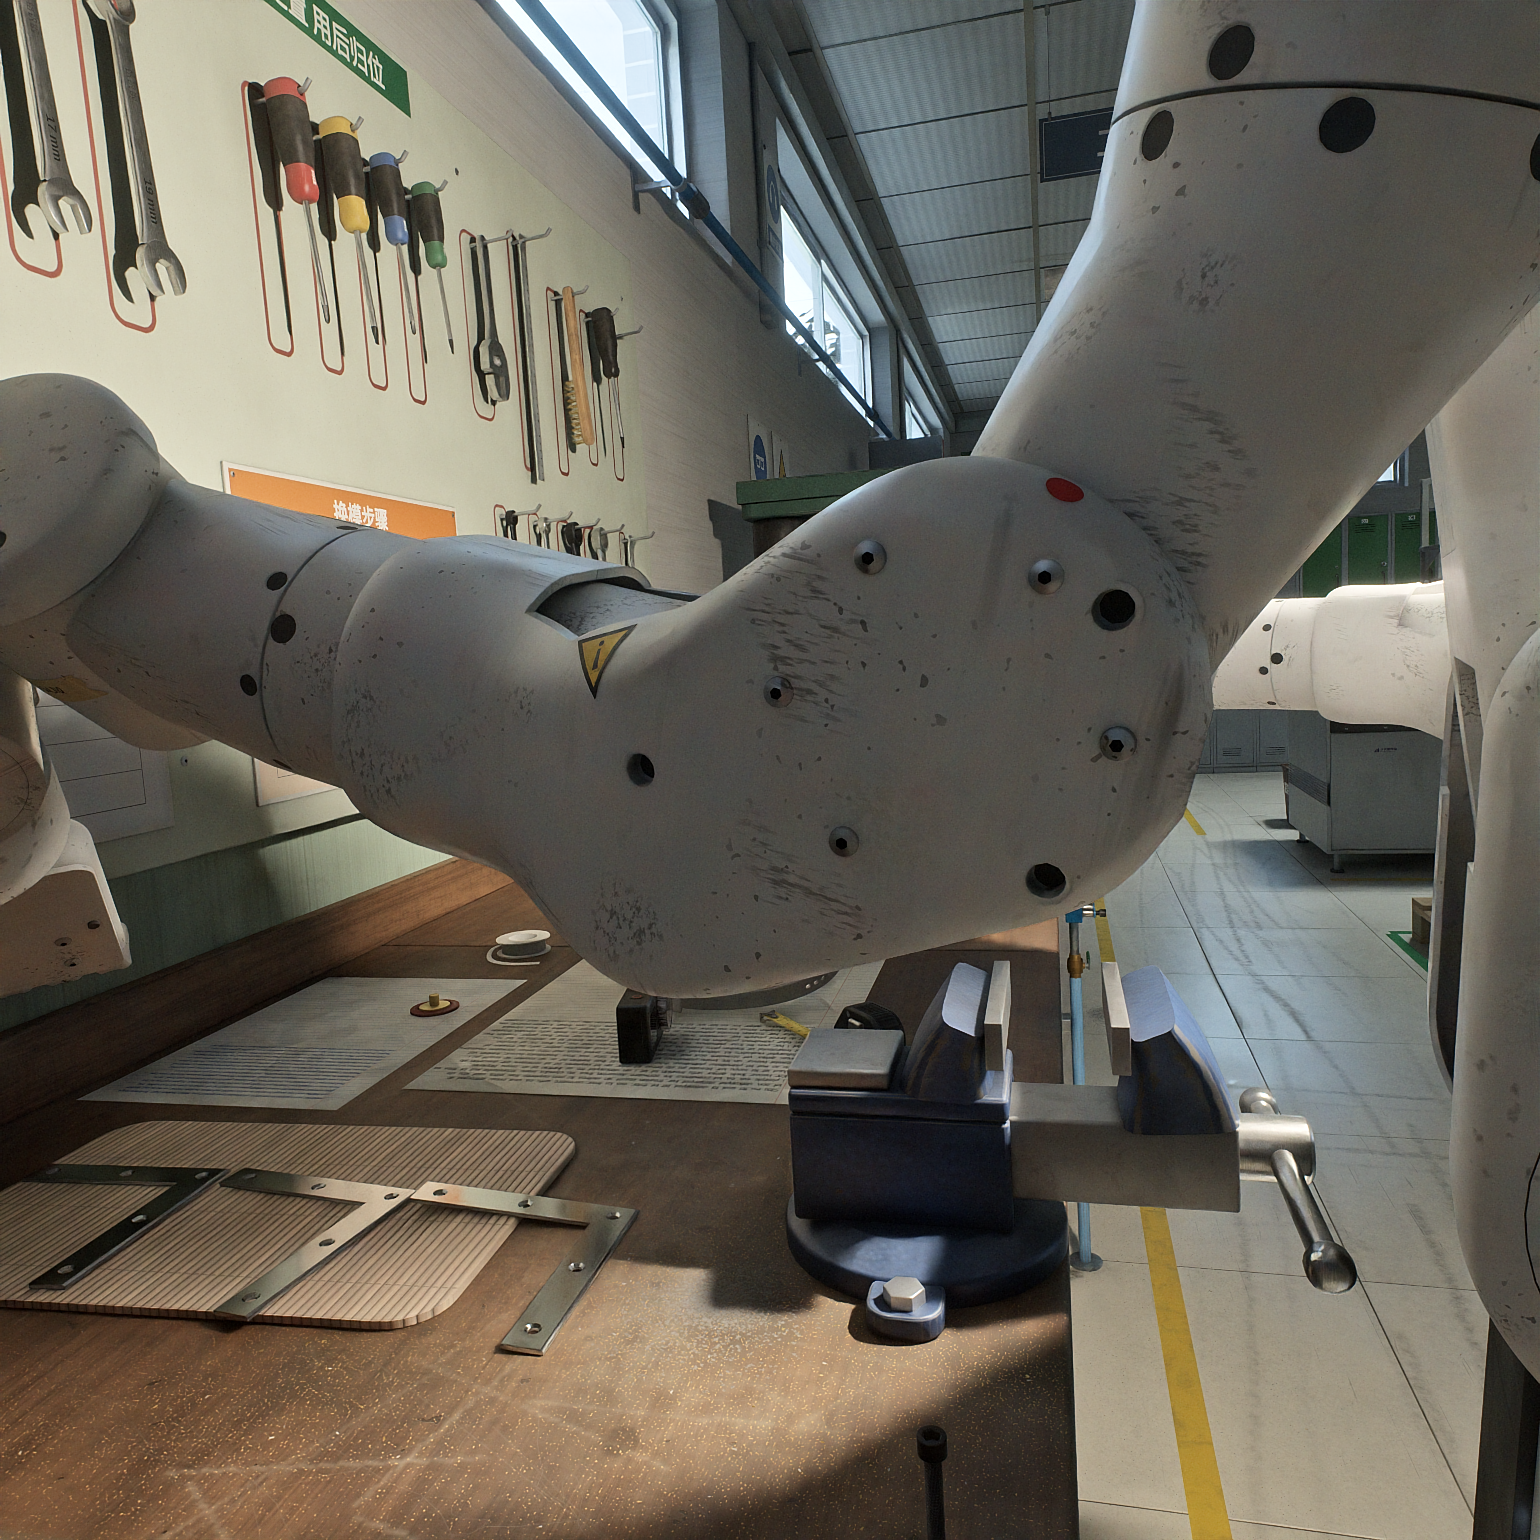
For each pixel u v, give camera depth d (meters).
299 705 0.304
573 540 1.672
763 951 0.238
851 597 0.213
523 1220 0.618
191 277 0.971
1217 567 0.209
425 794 0.291
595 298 1.843
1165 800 0.203
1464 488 0.364
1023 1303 0.517
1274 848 5.687
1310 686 0.762
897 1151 0.548
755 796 0.230
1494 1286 0.338
